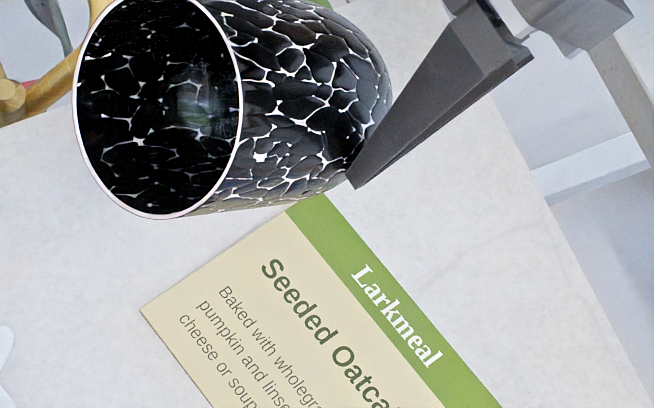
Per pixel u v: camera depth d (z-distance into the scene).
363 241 0.889
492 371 0.865
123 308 0.874
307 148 0.515
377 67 0.546
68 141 0.913
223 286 0.876
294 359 0.861
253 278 0.878
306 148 0.514
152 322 0.867
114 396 0.854
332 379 0.857
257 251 0.885
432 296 0.881
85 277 0.881
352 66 0.530
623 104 0.941
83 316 0.872
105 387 0.856
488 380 0.863
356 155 0.541
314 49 0.517
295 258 0.884
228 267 0.881
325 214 0.894
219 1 0.501
